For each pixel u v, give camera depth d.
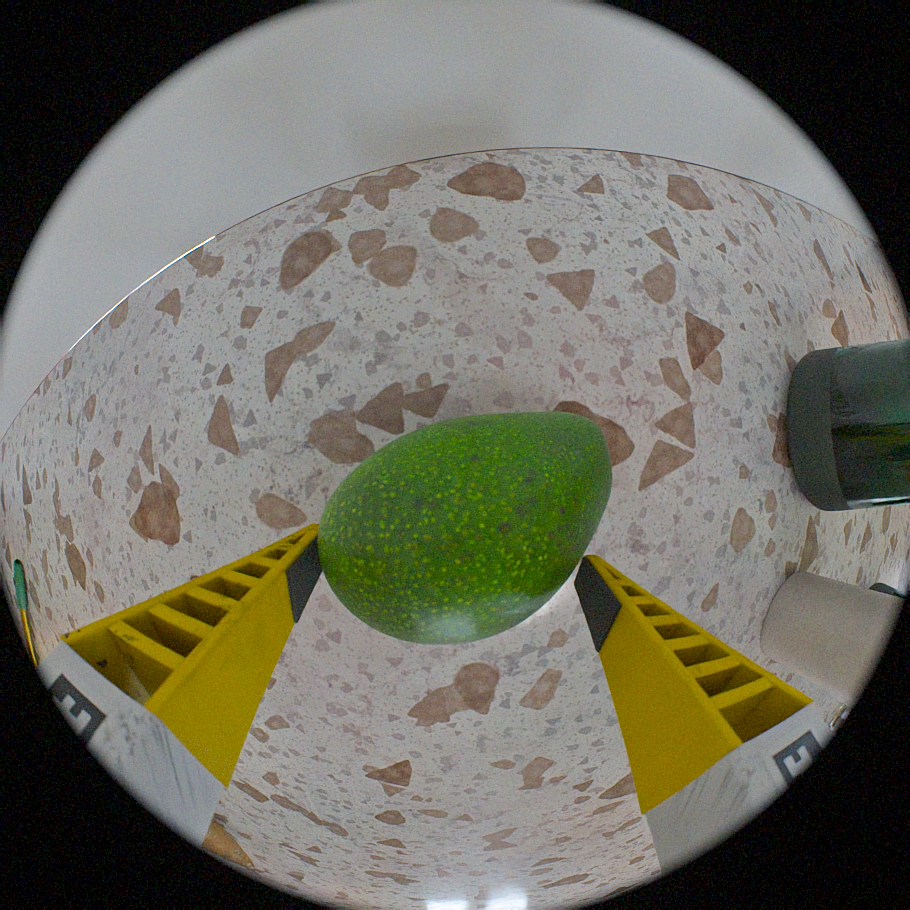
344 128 0.093
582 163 0.127
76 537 0.120
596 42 0.054
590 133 0.114
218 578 0.055
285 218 0.125
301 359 0.123
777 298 0.125
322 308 0.124
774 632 0.108
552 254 0.124
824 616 0.079
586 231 0.125
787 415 0.116
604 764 0.117
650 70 0.063
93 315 0.116
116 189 0.059
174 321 0.124
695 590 0.120
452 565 0.061
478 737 0.118
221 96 0.051
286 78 0.057
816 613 0.085
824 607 0.082
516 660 0.119
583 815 0.115
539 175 0.126
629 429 0.122
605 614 0.072
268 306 0.124
